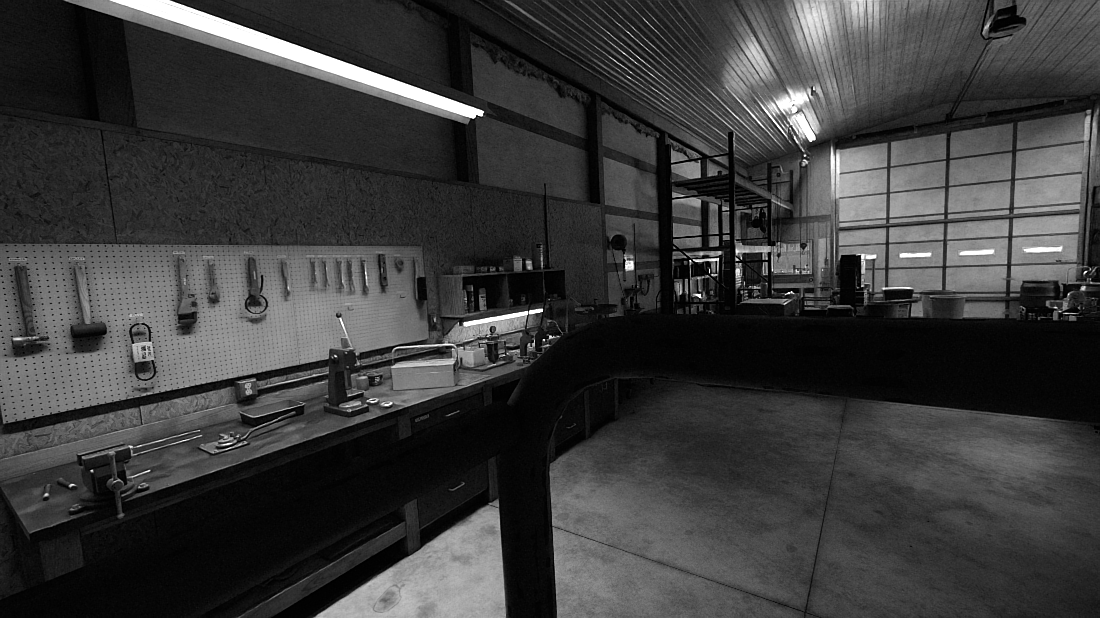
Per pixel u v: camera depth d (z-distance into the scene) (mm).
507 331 4641
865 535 2766
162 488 1797
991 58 8071
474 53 4421
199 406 2527
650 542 2802
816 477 3509
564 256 5471
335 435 2371
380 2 3582
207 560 117
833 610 2200
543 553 231
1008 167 10018
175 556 113
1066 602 2178
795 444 4135
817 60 6984
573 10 4690
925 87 9172
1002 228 10174
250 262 2660
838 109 9519
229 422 2598
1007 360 120
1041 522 2808
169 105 2524
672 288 7967
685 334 170
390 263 3476
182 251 2432
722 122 8902
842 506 3093
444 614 2298
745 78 7125
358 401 2706
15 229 1978
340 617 2313
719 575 2481
